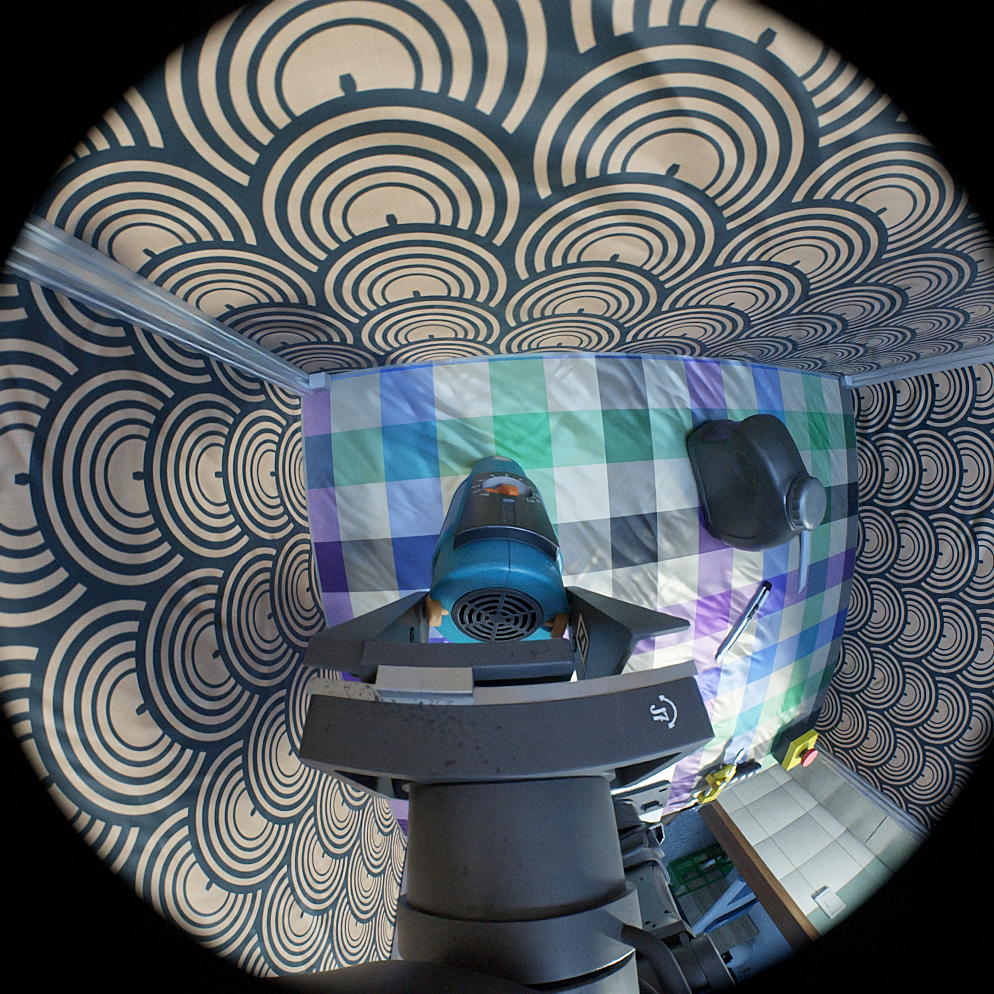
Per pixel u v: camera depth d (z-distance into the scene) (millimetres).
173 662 130
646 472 384
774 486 259
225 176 69
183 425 169
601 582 386
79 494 82
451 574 150
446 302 235
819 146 52
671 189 112
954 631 175
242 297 161
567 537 381
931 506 254
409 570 371
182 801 85
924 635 236
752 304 224
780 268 160
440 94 64
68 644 58
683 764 411
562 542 381
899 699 249
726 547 396
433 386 365
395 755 61
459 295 226
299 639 298
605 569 385
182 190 62
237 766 149
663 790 384
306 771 231
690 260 175
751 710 416
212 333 176
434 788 62
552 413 375
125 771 59
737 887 615
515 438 373
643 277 205
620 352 377
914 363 247
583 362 375
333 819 234
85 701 56
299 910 103
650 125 75
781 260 150
